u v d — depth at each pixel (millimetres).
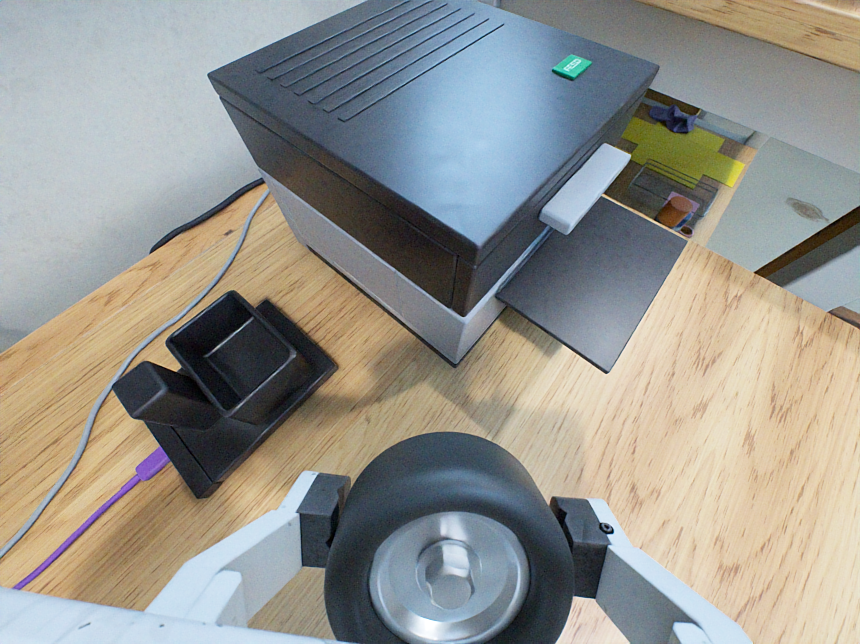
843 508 205
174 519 204
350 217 179
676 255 203
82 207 269
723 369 250
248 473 217
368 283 247
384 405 238
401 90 167
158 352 258
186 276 292
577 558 78
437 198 130
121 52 234
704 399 239
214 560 66
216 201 357
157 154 289
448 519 77
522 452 223
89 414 231
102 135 253
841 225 582
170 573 191
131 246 317
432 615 79
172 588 60
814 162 1467
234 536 72
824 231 615
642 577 68
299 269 295
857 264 297
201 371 209
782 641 175
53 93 220
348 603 69
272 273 293
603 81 171
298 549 82
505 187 133
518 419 233
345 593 69
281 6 294
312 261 299
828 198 1358
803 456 220
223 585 61
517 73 175
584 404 238
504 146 145
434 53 185
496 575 79
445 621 80
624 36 307
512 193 131
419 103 161
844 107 246
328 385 245
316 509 82
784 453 221
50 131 229
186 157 308
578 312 184
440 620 80
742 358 254
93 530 201
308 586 188
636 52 309
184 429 219
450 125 153
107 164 266
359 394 242
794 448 222
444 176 136
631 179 1051
